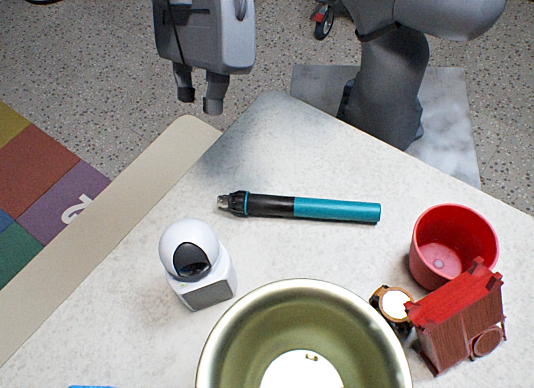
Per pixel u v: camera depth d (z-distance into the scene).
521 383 0.542
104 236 1.006
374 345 0.469
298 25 1.883
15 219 1.511
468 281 0.495
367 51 0.683
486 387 0.543
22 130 1.715
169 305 0.631
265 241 0.668
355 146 0.740
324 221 0.676
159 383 0.579
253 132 0.774
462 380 0.549
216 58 0.390
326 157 0.734
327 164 0.727
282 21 1.905
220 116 1.668
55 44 1.964
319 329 0.553
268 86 1.723
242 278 0.642
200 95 1.731
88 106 1.755
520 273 0.609
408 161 0.716
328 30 1.839
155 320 0.622
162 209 0.712
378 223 0.666
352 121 0.835
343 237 0.660
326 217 0.658
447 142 0.868
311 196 0.700
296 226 0.676
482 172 1.448
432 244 0.634
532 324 0.575
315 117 0.779
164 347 0.602
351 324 0.492
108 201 1.053
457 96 0.923
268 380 0.558
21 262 1.423
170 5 0.467
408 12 0.583
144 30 1.957
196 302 0.590
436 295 0.499
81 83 1.824
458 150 0.857
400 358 0.449
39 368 0.603
